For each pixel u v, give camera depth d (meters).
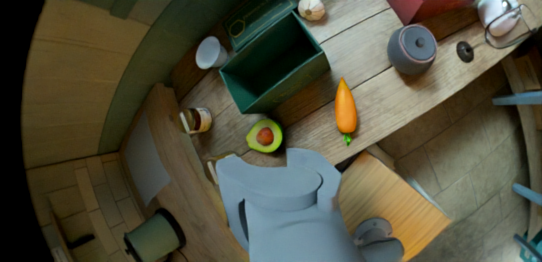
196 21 0.357
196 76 0.426
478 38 0.323
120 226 0.341
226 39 0.408
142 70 0.342
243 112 0.287
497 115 1.056
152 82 0.417
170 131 0.420
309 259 0.060
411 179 0.747
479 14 0.304
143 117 0.438
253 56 0.324
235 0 0.380
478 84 1.073
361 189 0.437
